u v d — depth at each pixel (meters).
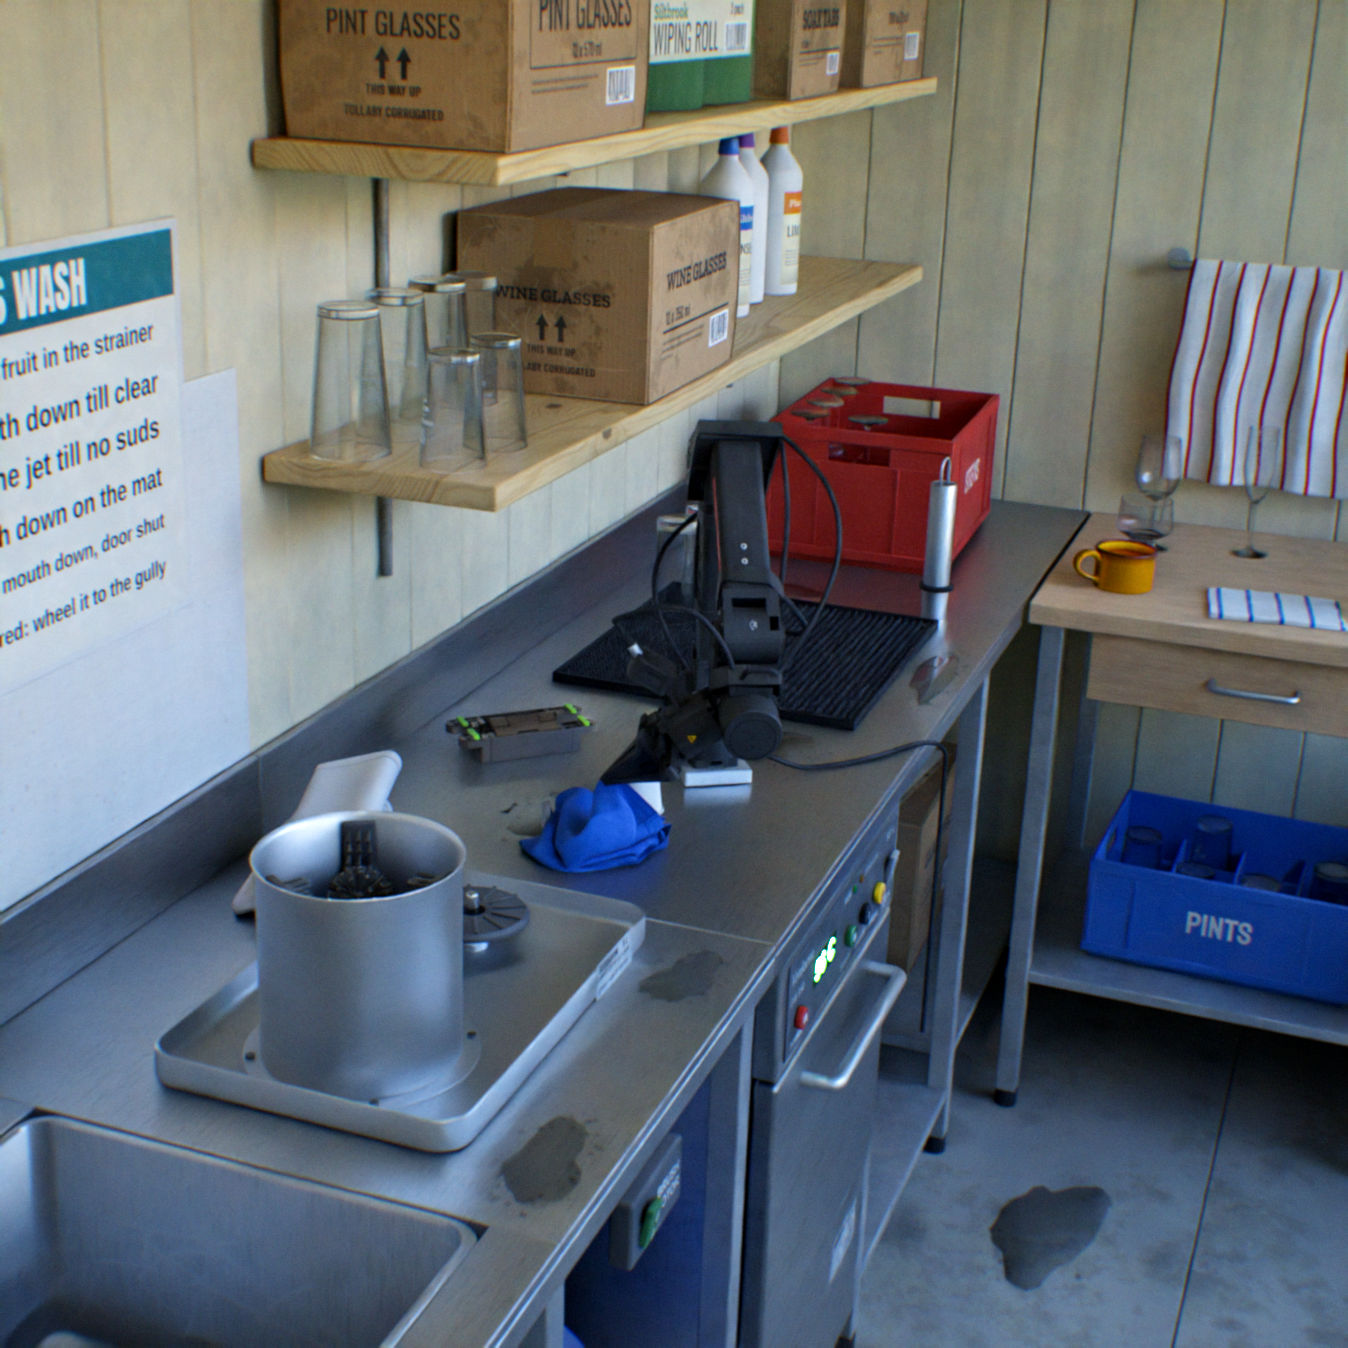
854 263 3.565
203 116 1.923
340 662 2.343
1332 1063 3.611
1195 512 3.602
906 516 3.209
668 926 2.046
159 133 1.861
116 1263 1.700
